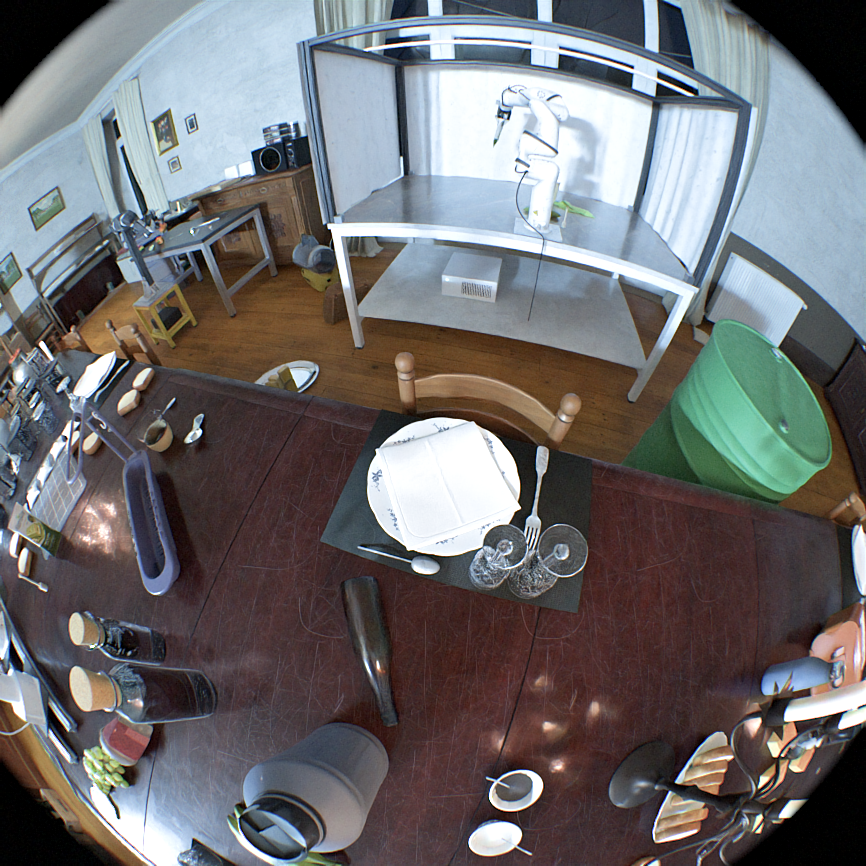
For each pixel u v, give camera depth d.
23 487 0.582
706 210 0.859
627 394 1.704
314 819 0.131
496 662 0.412
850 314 0.984
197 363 2.034
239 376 1.907
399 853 0.204
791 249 1.182
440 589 0.485
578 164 1.559
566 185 1.716
